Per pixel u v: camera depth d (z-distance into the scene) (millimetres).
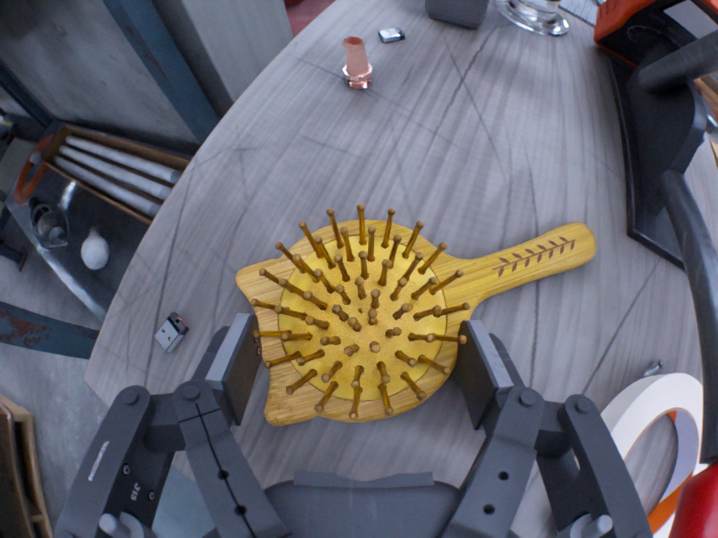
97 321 746
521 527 101
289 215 158
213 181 170
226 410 87
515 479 52
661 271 129
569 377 121
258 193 164
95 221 535
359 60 162
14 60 376
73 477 591
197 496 330
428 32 200
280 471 121
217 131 183
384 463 119
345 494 57
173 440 75
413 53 191
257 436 127
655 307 124
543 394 121
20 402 677
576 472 70
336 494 57
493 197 152
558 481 69
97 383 139
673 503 73
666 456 95
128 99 439
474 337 106
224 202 165
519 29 200
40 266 841
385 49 195
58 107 619
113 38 275
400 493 57
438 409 125
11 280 850
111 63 336
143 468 69
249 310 145
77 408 666
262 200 163
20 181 650
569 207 147
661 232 128
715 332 60
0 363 734
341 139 170
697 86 764
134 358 142
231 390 88
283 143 173
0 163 853
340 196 159
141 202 496
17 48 316
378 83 183
